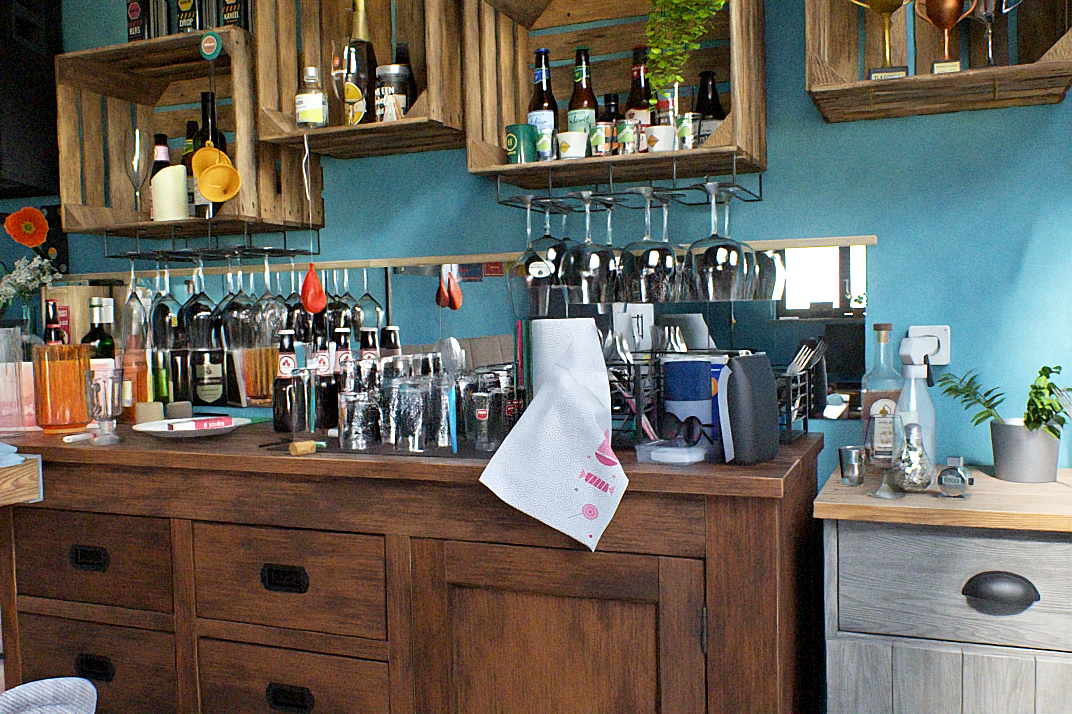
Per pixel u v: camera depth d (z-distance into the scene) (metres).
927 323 1.802
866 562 1.482
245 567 1.790
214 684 1.835
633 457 1.615
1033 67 1.448
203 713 1.849
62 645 1.979
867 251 1.834
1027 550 1.397
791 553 1.584
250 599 1.790
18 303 2.676
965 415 1.786
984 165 1.751
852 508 1.466
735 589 1.448
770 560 1.426
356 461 1.663
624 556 1.507
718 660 1.463
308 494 1.728
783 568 1.471
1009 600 1.384
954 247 1.777
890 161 1.810
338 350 2.205
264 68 1.983
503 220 2.113
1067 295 1.712
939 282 1.790
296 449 1.719
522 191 2.092
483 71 1.868
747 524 1.436
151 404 2.148
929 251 1.793
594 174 1.873
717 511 1.452
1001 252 1.748
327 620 1.728
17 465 1.804
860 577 1.487
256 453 1.766
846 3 1.816
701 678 1.471
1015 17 1.718
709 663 1.469
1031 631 1.401
